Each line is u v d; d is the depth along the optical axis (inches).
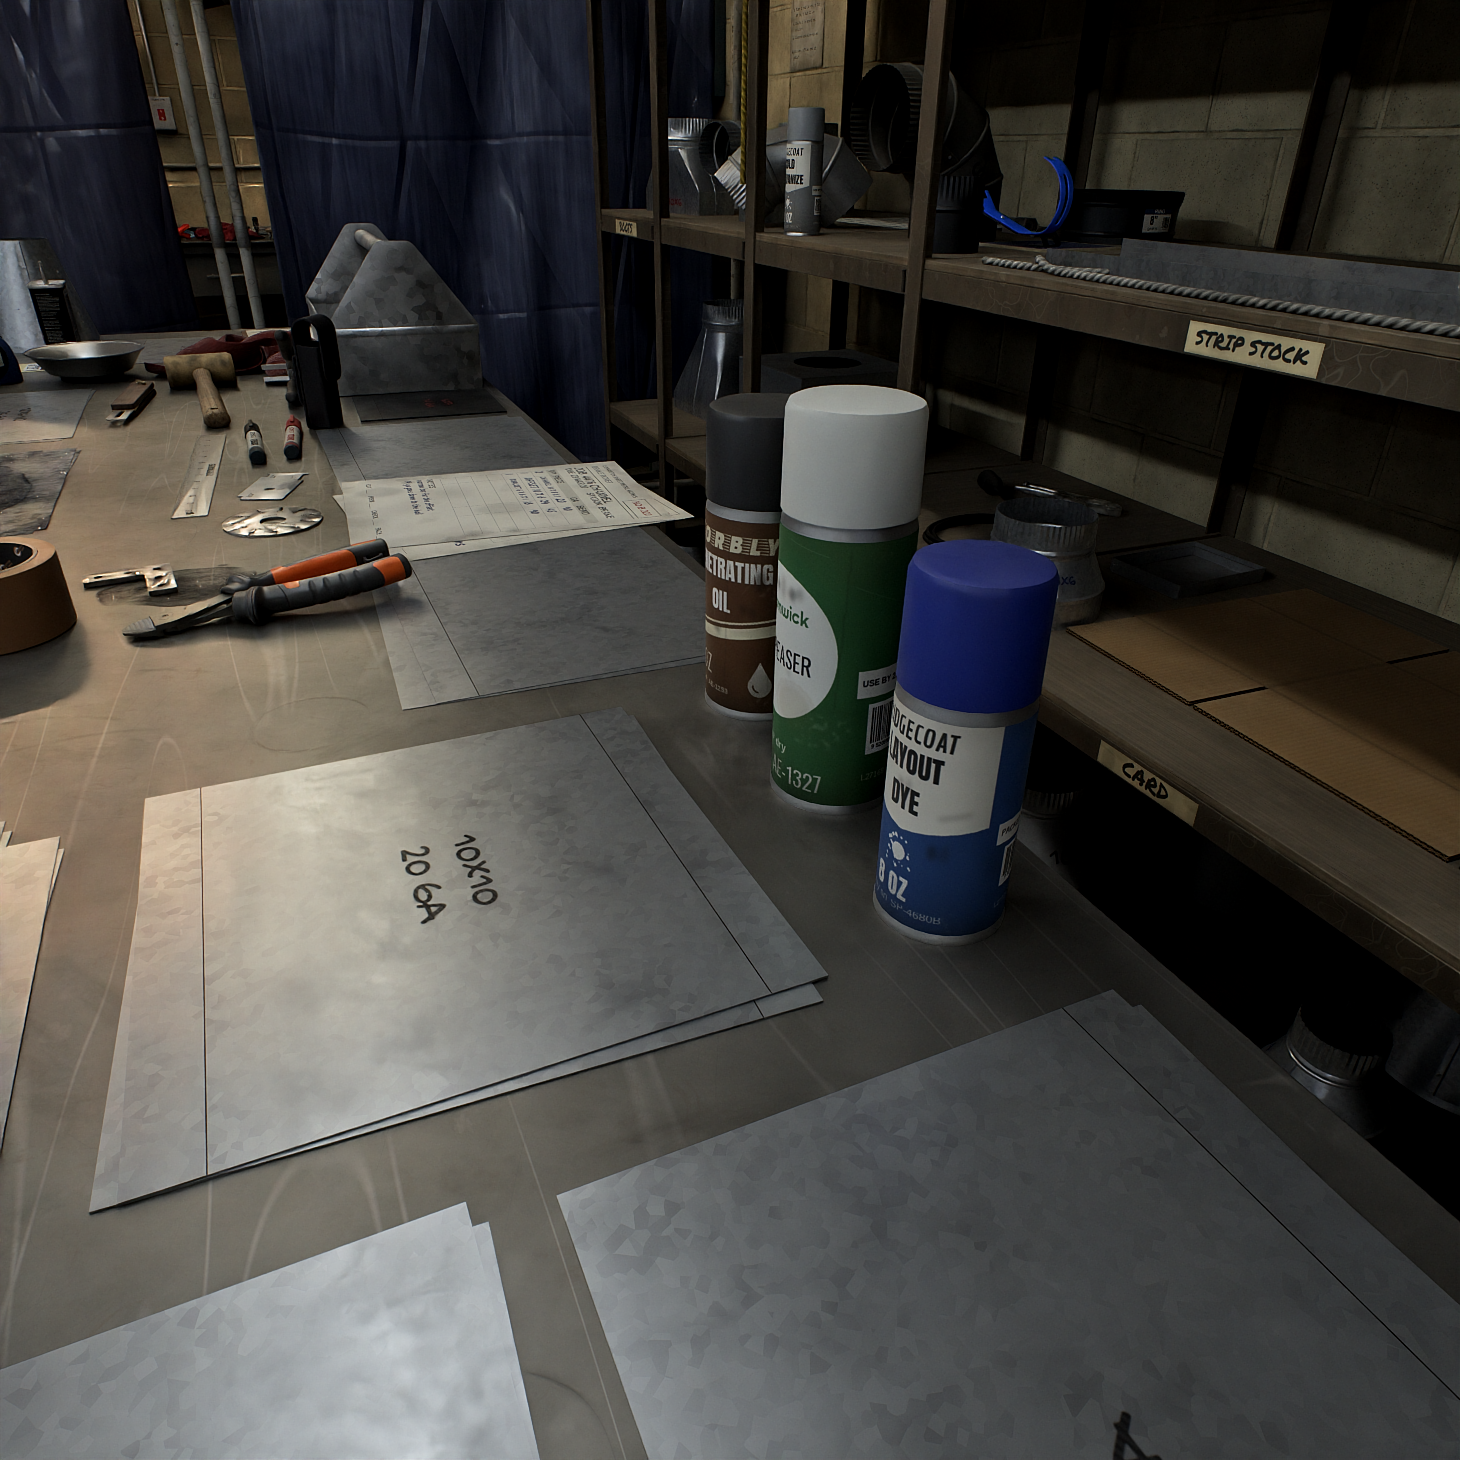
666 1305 11.67
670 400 99.73
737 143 82.17
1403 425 65.56
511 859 18.99
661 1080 14.59
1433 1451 10.45
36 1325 11.43
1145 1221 12.68
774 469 21.16
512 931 17.23
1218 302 41.00
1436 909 38.30
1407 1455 10.42
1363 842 42.04
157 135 172.28
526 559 33.17
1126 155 81.72
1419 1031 54.68
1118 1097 14.36
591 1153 13.51
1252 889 66.37
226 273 100.27
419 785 21.16
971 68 96.44
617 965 16.54
